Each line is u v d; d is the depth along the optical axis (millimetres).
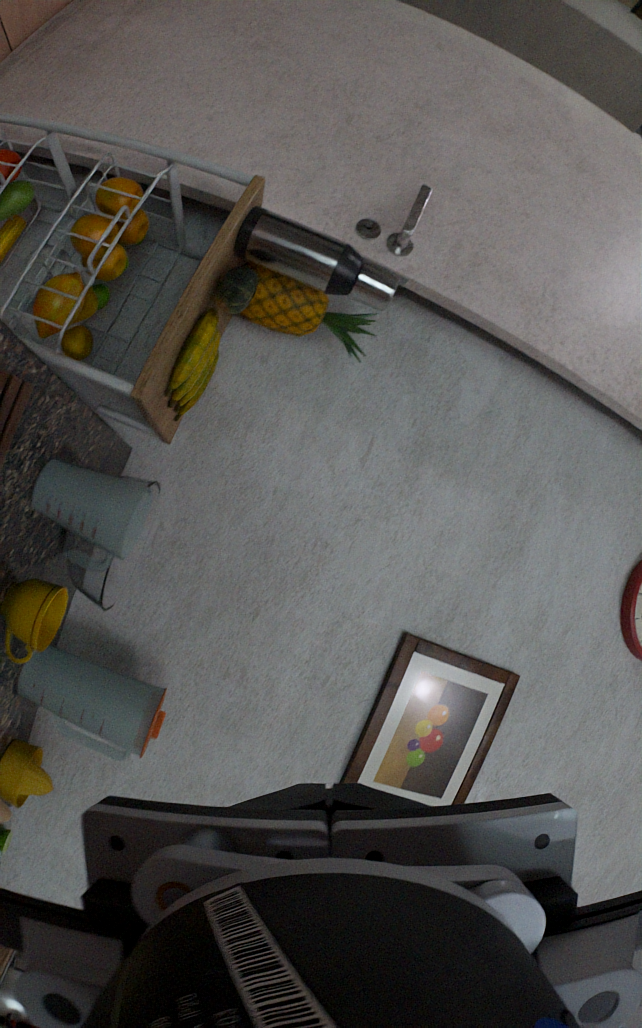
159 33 755
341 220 798
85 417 586
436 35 890
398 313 986
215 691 904
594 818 1050
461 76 888
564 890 64
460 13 1563
